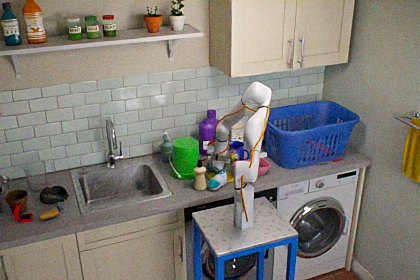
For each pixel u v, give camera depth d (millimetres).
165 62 2807
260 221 2294
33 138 2675
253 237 2179
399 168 2745
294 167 2825
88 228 2340
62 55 2562
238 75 2656
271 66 2717
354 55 2952
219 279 2135
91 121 2766
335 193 3026
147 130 2931
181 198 2535
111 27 2446
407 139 2541
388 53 2672
